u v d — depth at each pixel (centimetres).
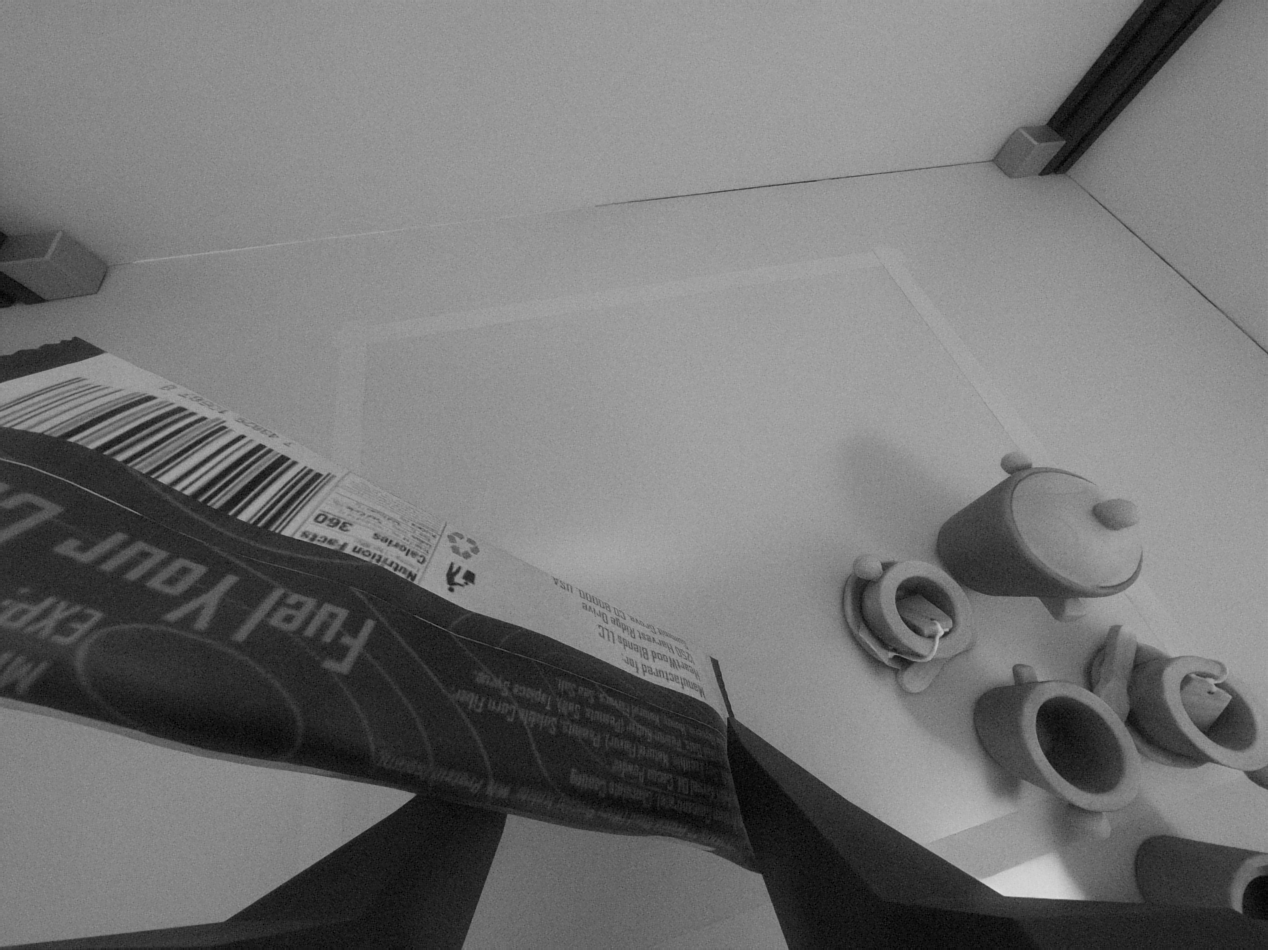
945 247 42.0
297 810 21.0
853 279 39.5
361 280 37.1
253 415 30.7
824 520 28.8
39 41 25.1
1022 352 36.2
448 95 32.2
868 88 39.0
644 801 8.6
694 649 13.9
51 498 5.5
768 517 28.8
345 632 6.8
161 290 35.7
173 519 6.4
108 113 28.5
